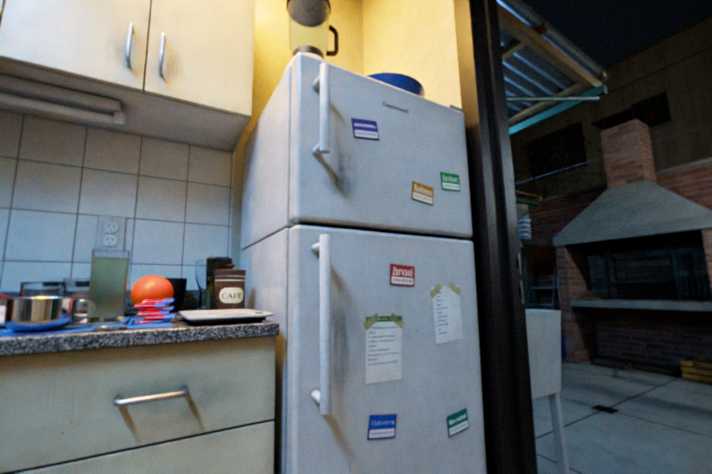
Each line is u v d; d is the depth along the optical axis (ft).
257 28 4.595
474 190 3.323
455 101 3.630
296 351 2.135
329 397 1.990
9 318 1.672
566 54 5.785
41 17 2.538
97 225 3.354
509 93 6.941
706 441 6.361
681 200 10.835
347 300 2.362
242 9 3.390
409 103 2.936
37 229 3.143
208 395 1.993
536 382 4.192
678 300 10.869
